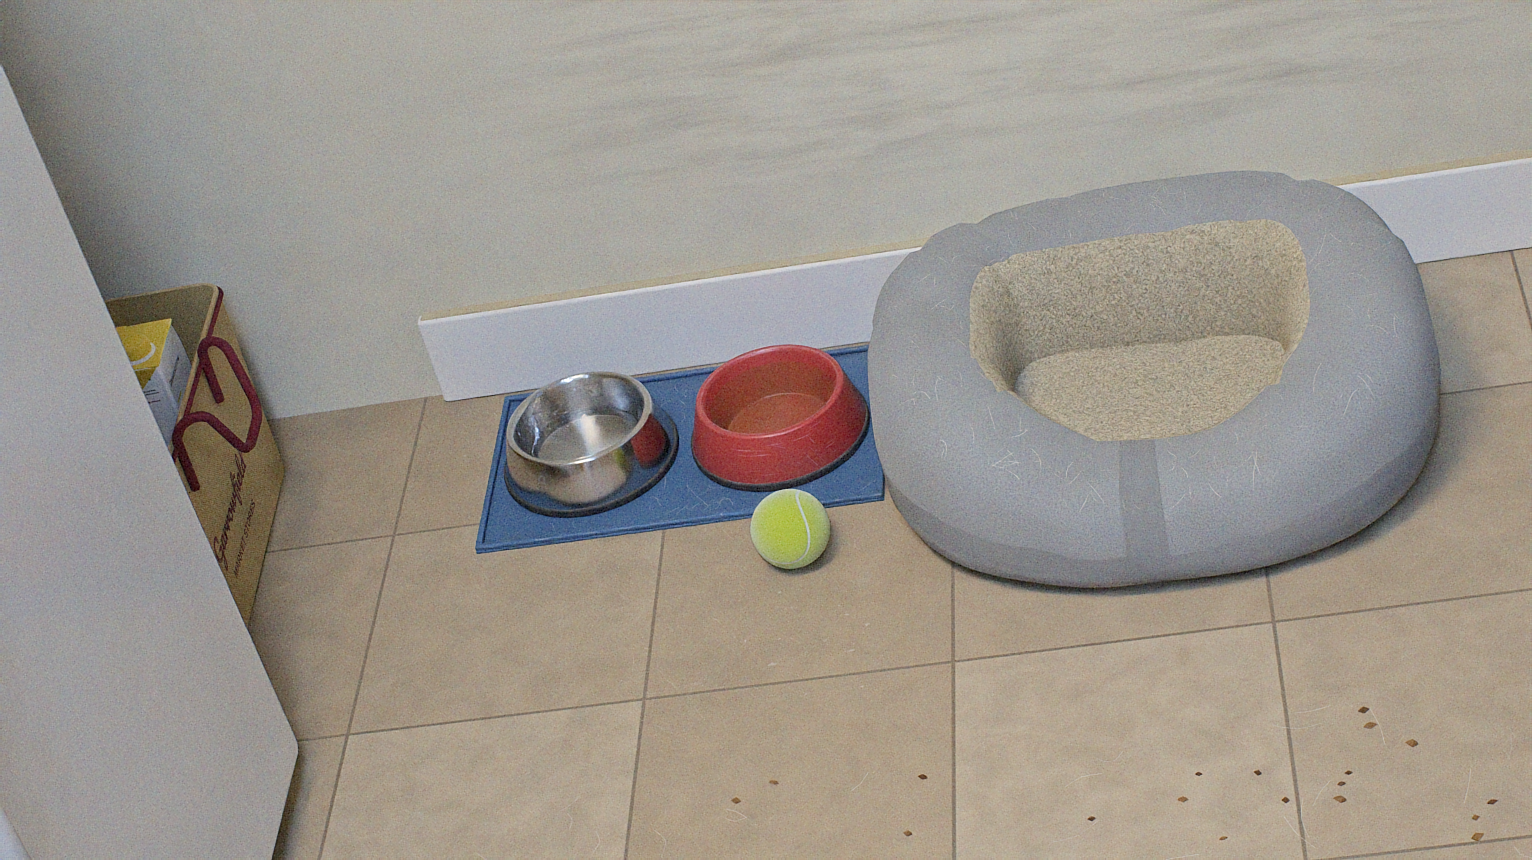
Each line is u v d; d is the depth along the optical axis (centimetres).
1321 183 232.2
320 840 219.2
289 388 264.2
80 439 187.8
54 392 184.7
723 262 252.6
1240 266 232.0
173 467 203.5
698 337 256.1
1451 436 228.0
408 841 217.0
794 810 210.7
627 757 219.2
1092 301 235.9
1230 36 235.5
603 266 253.6
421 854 215.6
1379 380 214.3
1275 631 214.6
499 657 232.0
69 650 181.4
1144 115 240.7
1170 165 243.7
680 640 228.8
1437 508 221.6
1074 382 235.1
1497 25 233.4
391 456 257.6
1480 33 233.9
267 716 215.2
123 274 257.0
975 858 202.9
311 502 254.7
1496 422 228.1
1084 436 221.8
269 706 215.9
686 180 247.4
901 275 233.7
